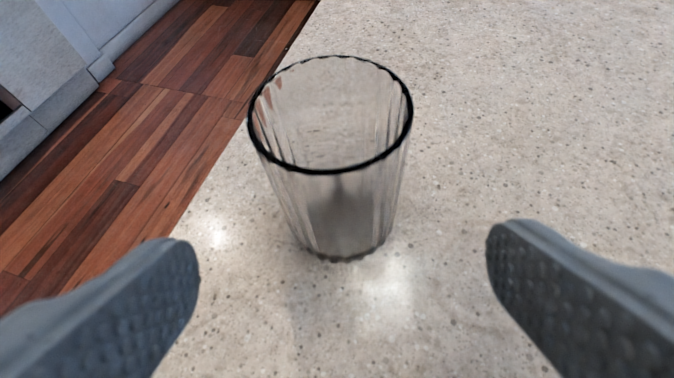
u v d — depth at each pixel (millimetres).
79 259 1200
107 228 1265
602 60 281
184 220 221
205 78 1738
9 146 1436
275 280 194
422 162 234
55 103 1572
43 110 1531
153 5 2047
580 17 317
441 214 210
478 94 268
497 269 93
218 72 1759
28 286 1155
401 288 186
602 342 55
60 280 1160
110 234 1250
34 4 1369
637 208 204
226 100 1630
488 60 291
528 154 232
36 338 50
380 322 177
